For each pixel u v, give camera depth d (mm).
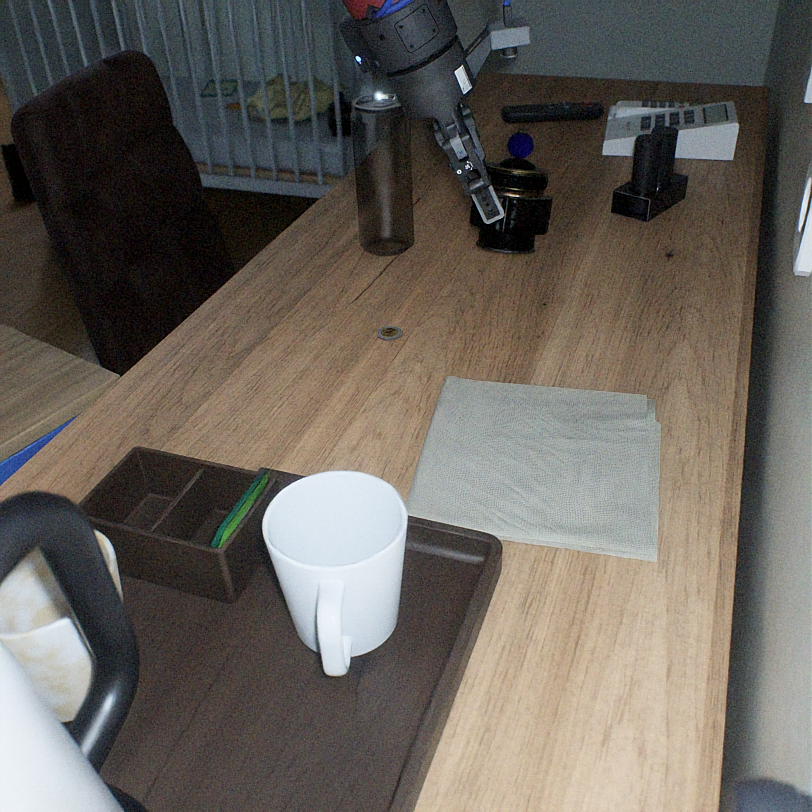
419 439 718
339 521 556
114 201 1289
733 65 2510
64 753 327
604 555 601
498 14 2658
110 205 1286
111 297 1262
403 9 737
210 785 466
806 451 494
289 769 472
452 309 897
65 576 385
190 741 489
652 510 631
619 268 956
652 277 936
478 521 626
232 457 709
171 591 583
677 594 569
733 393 753
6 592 508
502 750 482
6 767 282
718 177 1162
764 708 479
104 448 727
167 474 638
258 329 880
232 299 936
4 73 2621
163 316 1396
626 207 1088
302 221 1101
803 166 821
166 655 539
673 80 2589
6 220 3101
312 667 527
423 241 1036
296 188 2489
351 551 568
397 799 434
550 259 982
